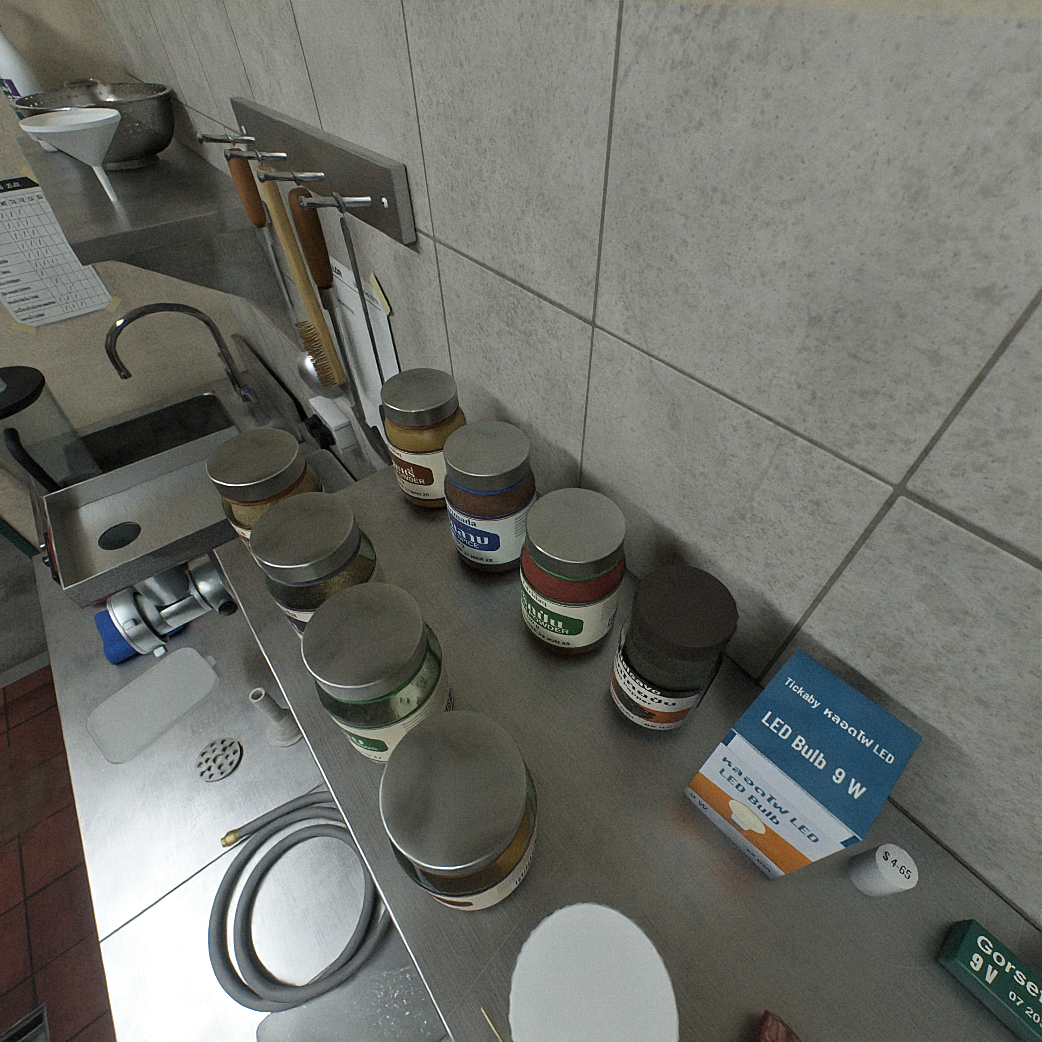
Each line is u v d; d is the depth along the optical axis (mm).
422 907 292
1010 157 157
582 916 214
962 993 265
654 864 304
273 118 558
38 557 1138
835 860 304
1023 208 160
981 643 234
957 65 157
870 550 256
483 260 401
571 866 304
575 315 347
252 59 567
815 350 231
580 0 241
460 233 408
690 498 342
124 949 683
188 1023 635
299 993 625
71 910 1422
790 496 278
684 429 317
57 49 1070
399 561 460
